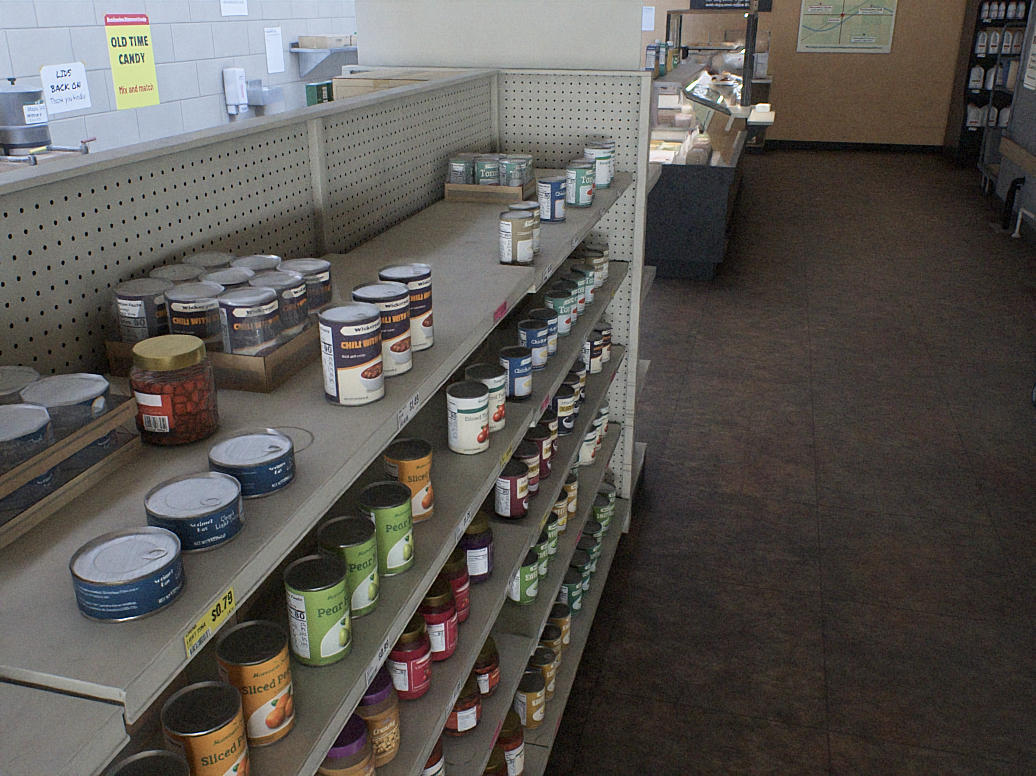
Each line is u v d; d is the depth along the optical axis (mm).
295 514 918
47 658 715
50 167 1169
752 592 3007
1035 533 3342
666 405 4399
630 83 2800
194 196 1449
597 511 3015
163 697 1035
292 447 968
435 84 2353
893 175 10217
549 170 2901
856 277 6440
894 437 4077
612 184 2680
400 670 1461
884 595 2993
